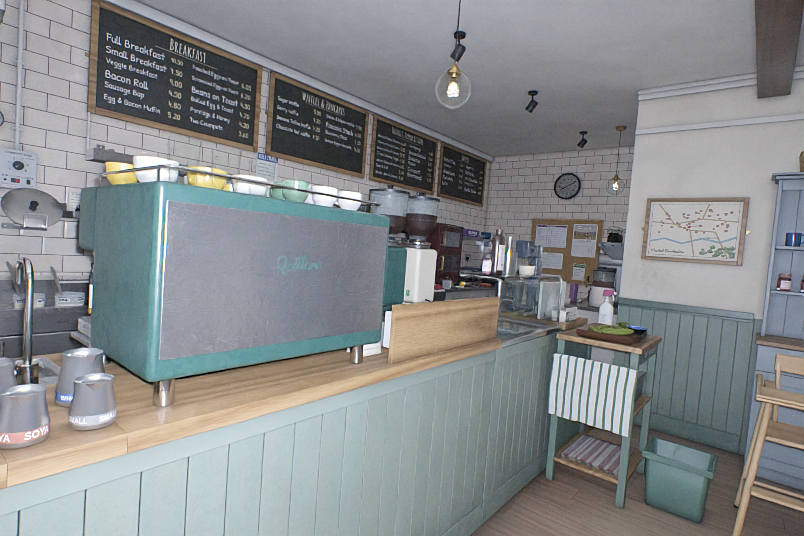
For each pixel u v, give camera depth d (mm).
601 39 2840
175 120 3064
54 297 2364
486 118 4688
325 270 1267
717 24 2565
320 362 1452
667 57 3015
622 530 2189
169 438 914
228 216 1025
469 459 1994
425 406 1682
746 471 2425
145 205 938
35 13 2457
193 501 997
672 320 3502
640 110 3662
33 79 2475
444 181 5639
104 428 865
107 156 2581
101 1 2668
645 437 2786
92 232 1155
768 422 2081
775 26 2238
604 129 4758
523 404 2418
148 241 926
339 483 1357
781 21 2190
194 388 1123
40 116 2513
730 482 2774
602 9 2502
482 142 5718
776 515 2433
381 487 1520
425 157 5288
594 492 2529
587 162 5660
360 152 4455
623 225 5384
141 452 897
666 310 3522
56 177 2594
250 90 3475
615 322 3862
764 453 2811
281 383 1213
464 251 6197
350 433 1375
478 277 2172
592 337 2515
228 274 1038
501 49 3085
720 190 3314
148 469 915
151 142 2971
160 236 917
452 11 2643
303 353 1238
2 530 741
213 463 1026
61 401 947
